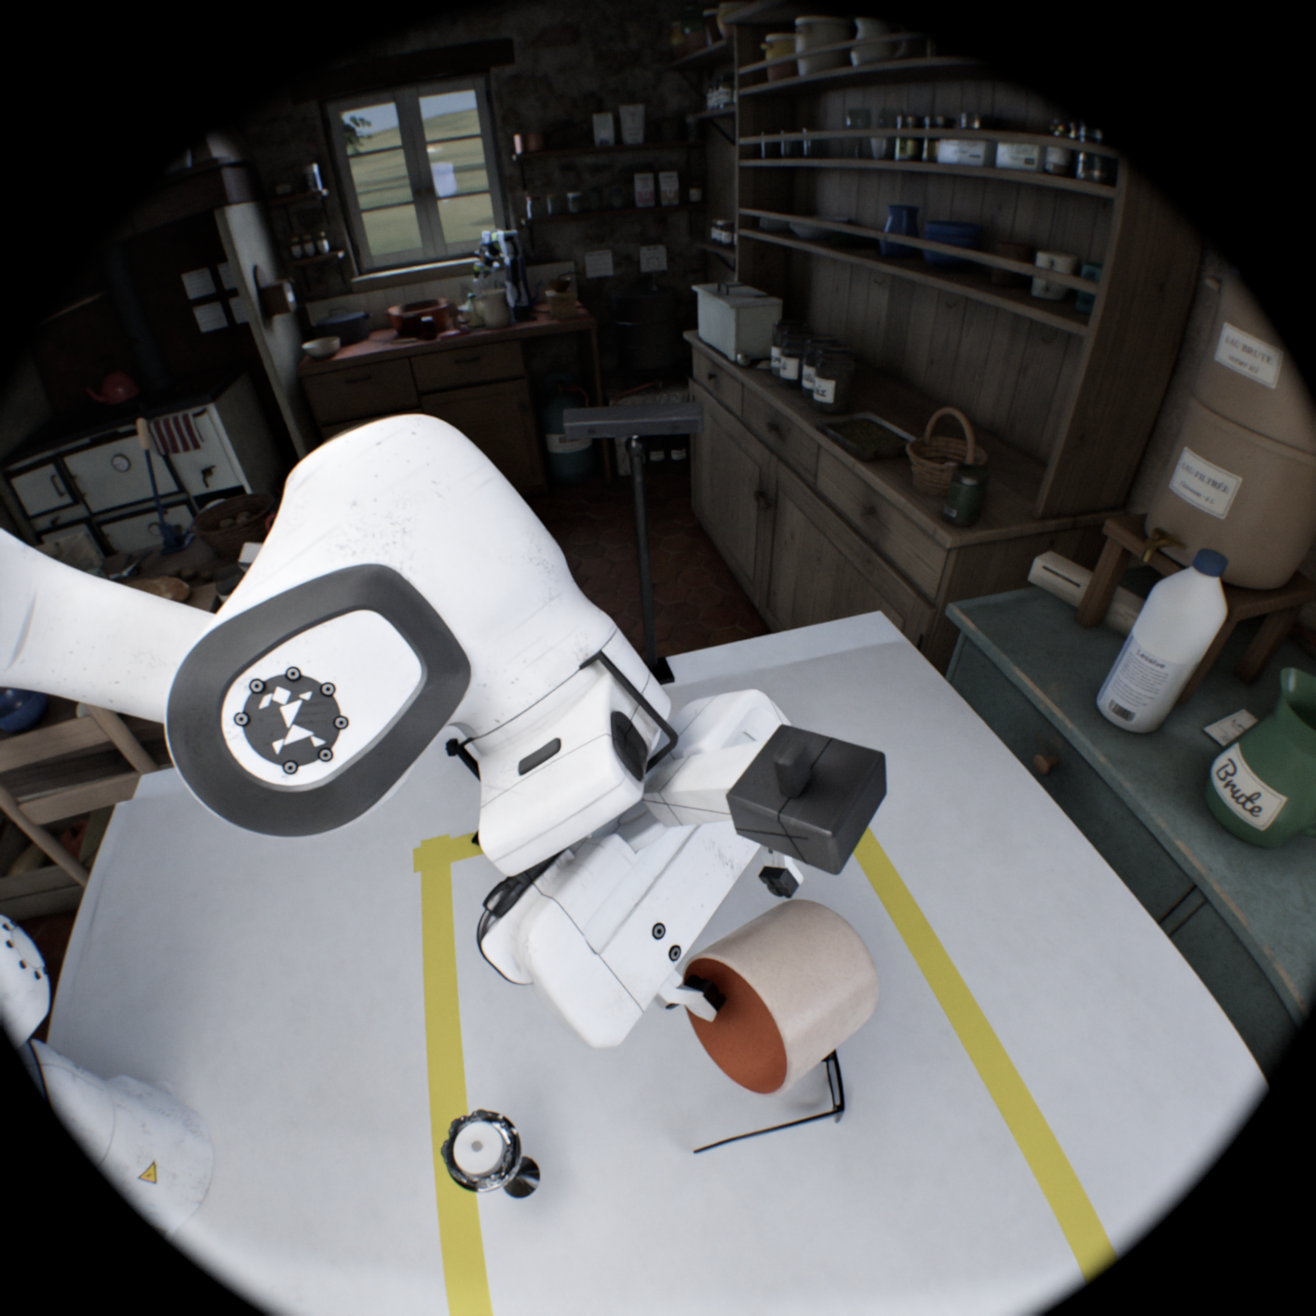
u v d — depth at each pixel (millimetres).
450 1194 531
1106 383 1062
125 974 693
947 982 652
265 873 800
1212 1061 551
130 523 2900
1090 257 1152
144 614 286
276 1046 634
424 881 783
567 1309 462
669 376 3354
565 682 258
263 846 832
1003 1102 558
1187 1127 509
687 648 2441
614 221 3197
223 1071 612
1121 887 712
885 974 664
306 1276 472
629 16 2507
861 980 319
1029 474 1407
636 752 249
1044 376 1379
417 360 2875
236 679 201
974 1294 442
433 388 2998
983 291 1228
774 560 2180
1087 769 877
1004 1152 526
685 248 3362
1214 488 717
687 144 2837
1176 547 796
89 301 2481
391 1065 620
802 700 984
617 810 225
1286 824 635
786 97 2009
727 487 2505
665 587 2758
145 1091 536
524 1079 607
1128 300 957
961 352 1632
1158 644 748
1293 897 627
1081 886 719
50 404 2925
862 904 727
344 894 773
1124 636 991
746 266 2402
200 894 778
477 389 3035
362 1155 556
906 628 1467
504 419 3162
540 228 3119
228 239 2241
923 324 1753
